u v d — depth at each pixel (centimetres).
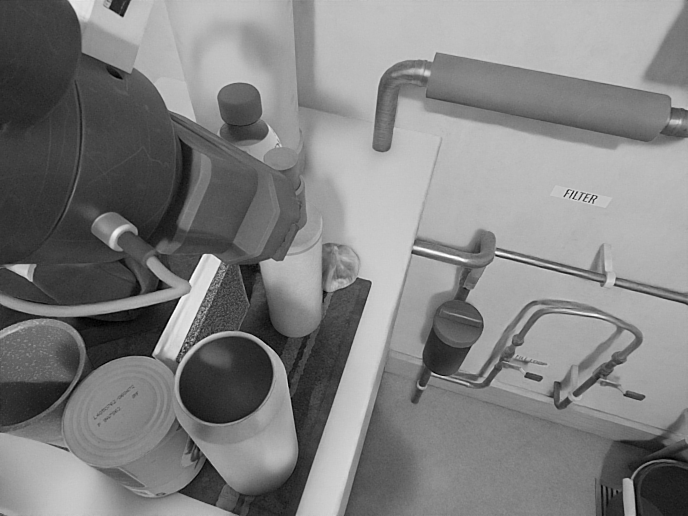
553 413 124.2
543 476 119.4
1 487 36.9
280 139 53.6
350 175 61.2
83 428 29.8
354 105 70.2
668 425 114.0
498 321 101.9
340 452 39.5
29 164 13.1
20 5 10.5
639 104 48.9
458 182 75.5
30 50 10.9
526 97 51.1
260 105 35.6
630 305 85.5
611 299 85.8
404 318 112.8
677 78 54.0
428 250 65.6
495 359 114.7
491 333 106.4
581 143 63.8
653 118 48.8
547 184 70.6
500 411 129.6
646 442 121.0
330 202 58.0
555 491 117.2
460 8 55.2
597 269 81.0
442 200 79.6
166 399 31.1
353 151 64.3
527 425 127.4
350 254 47.8
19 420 35.2
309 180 60.4
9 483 37.1
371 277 51.0
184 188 20.1
